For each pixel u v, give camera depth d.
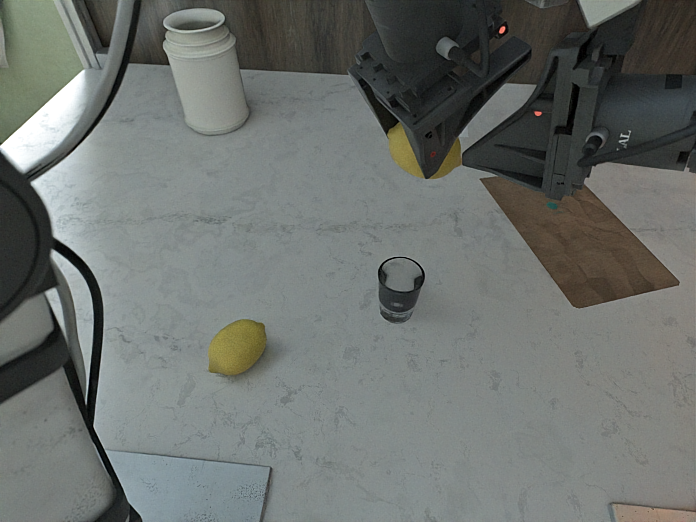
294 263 0.612
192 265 0.608
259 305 0.564
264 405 0.475
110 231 0.650
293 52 0.960
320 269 0.605
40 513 0.212
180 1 0.904
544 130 0.320
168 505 0.401
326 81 0.966
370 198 0.705
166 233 0.649
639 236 0.653
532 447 0.449
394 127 0.388
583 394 0.487
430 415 0.470
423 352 0.520
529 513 0.409
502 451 0.446
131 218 0.669
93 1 0.921
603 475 0.431
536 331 0.541
